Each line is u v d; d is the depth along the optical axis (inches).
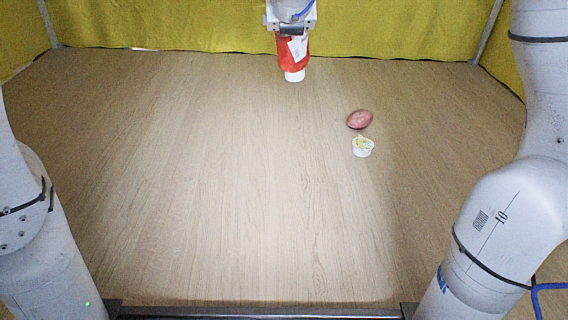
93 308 19.06
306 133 42.01
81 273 17.68
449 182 35.93
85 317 18.52
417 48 61.45
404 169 37.31
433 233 30.36
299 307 24.42
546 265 28.20
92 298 18.90
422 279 26.66
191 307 22.42
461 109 48.57
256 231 29.66
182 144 39.11
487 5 57.43
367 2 57.30
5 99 45.20
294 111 46.07
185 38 60.32
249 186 34.10
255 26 58.61
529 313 24.83
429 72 58.38
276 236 29.33
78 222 29.58
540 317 14.30
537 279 27.11
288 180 35.06
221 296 24.82
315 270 26.87
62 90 47.79
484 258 15.39
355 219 31.26
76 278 17.22
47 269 15.44
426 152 39.98
